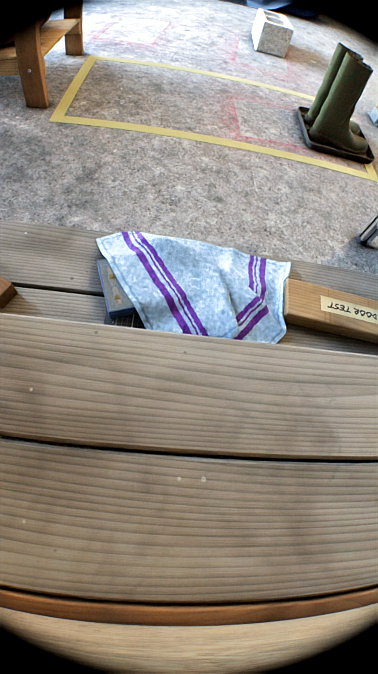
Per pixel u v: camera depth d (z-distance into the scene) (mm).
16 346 346
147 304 558
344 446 355
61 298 577
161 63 1387
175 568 279
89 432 321
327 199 1104
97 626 234
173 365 366
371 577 295
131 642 212
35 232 631
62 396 332
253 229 975
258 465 332
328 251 988
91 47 1394
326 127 1193
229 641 222
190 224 943
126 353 363
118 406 336
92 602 258
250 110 1298
